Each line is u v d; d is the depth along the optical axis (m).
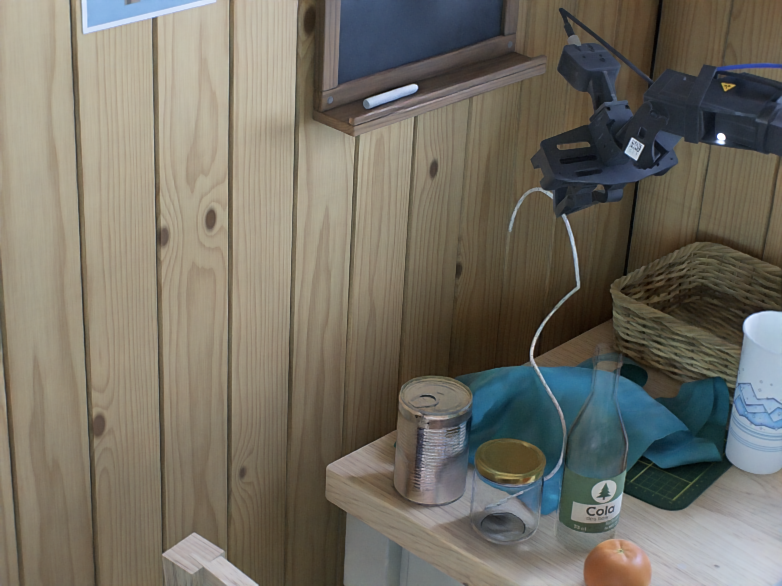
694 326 1.971
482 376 1.730
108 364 1.531
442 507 1.615
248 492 1.757
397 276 1.811
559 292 2.073
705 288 2.019
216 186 1.550
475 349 1.979
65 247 1.440
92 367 1.517
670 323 1.818
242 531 1.774
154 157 1.483
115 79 1.411
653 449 1.712
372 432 1.885
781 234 1.978
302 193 1.644
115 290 1.503
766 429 1.661
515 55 1.782
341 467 1.669
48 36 1.342
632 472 1.683
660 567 1.544
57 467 1.532
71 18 1.356
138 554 1.662
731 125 1.412
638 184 2.131
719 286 2.012
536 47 1.845
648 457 1.691
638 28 1.984
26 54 1.332
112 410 1.558
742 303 1.993
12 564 1.534
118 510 1.615
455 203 1.840
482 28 1.745
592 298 2.138
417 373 1.908
